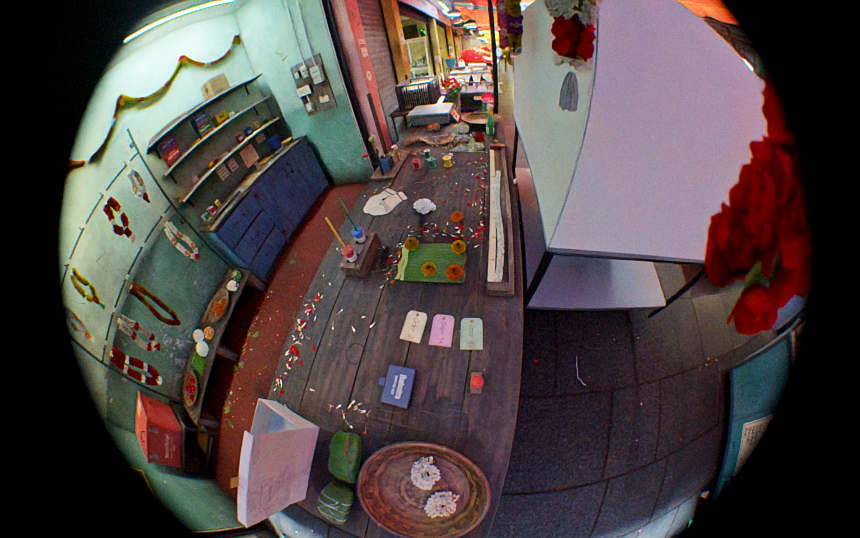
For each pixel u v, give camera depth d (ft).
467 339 1.881
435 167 3.761
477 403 1.505
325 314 2.214
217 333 3.629
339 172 8.031
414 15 7.992
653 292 3.107
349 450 1.181
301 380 1.727
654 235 1.661
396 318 2.108
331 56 4.280
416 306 2.165
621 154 1.200
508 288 2.003
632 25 0.424
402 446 1.191
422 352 1.860
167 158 2.200
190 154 3.150
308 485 0.955
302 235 6.814
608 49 0.657
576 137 1.333
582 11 0.391
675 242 1.606
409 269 2.446
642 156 1.126
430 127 4.829
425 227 2.849
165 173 2.192
